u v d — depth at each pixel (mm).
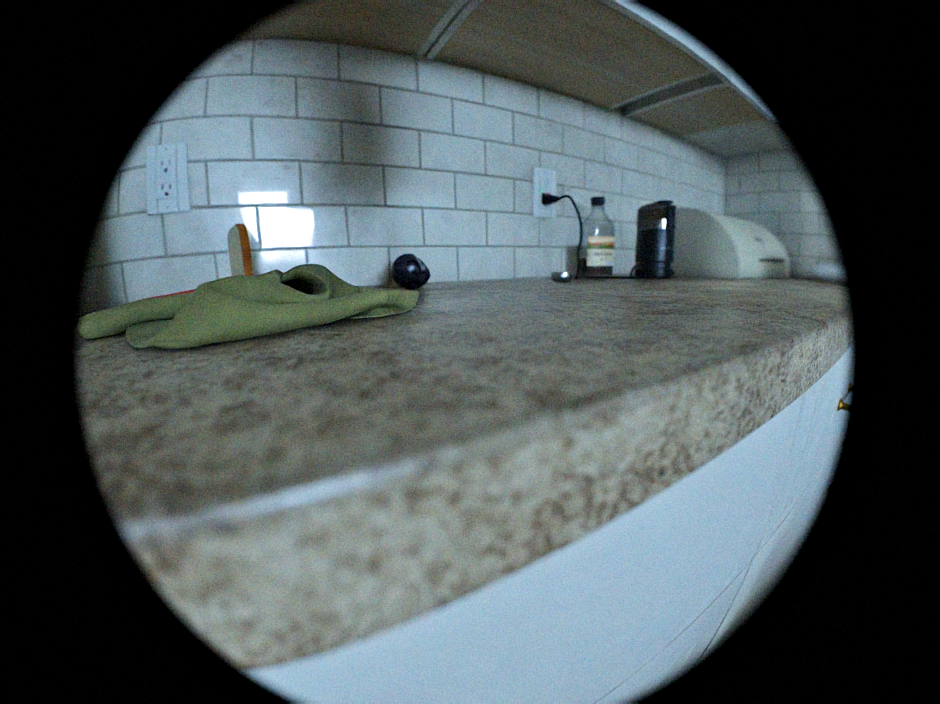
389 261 669
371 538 56
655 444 92
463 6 466
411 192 660
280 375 104
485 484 65
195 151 479
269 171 539
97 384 97
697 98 726
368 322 209
